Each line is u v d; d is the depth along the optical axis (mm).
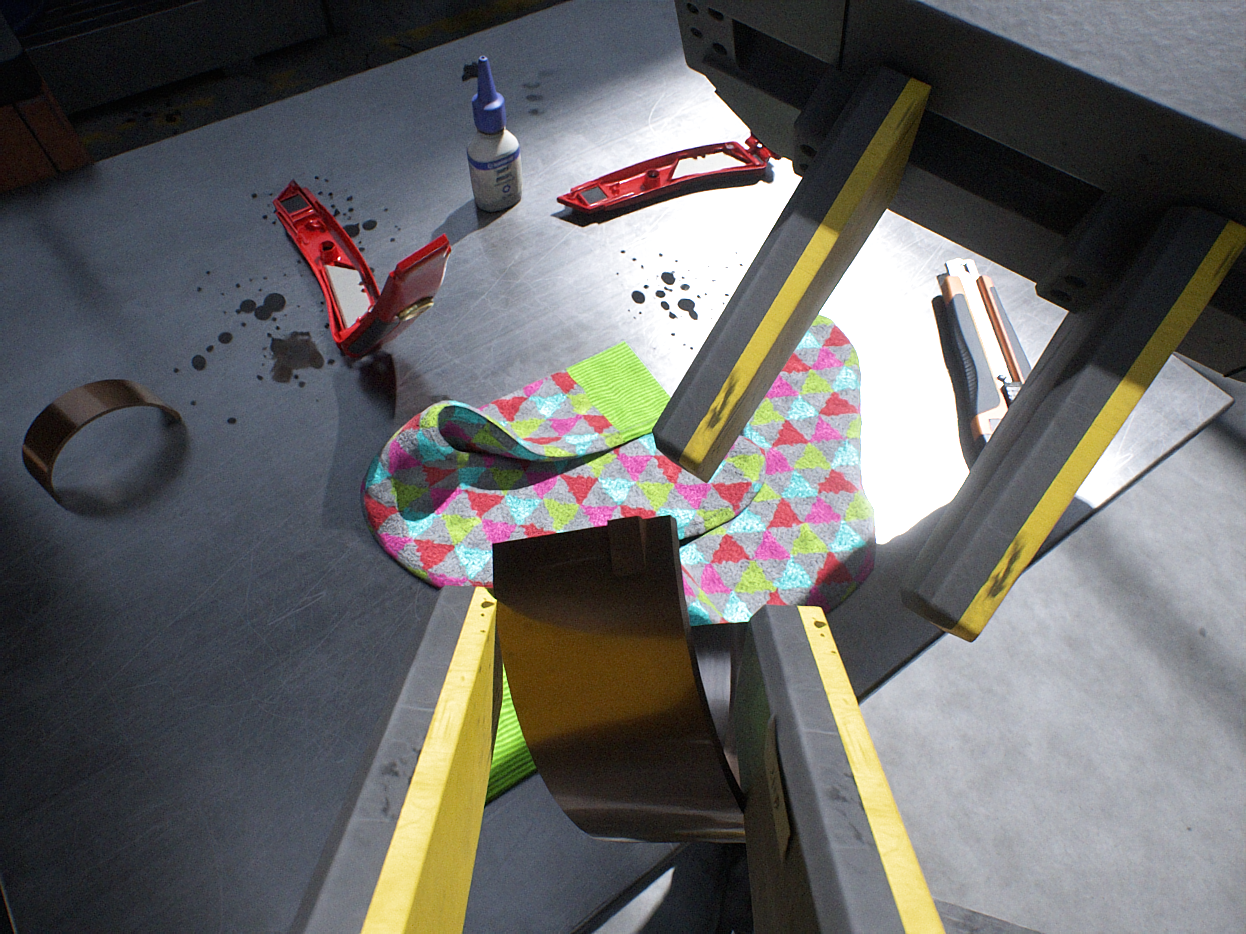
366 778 74
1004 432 119
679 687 92
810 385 493
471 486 444
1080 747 1282
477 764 93
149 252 544
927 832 1208
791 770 79
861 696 402
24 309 514
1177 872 1193
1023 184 129
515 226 570
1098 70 94
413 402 486
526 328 521
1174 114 92
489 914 346
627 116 641
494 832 363
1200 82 92
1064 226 127
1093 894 1173
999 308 524
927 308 542
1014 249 139
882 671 408
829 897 66
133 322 511
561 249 560
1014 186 129
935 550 114
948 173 131
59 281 527
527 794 372
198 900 345
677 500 446
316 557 431
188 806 365
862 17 107
